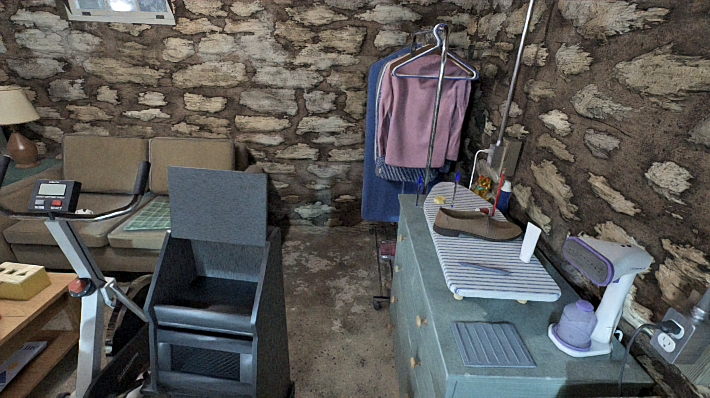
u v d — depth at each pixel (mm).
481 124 1996
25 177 2264
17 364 1444
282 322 1250
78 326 1609
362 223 2942
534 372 749
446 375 740
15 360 1461
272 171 2728
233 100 2501
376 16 2233
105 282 1212
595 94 1043
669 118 804
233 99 2499
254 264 1197
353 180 2771
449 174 2595
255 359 1005
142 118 2551
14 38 2324
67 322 1865
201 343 1030
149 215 2114
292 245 2660
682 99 764
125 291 1350
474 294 850
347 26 2276
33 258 2062
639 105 892
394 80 1765
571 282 1118
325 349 1770
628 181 915
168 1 2252
